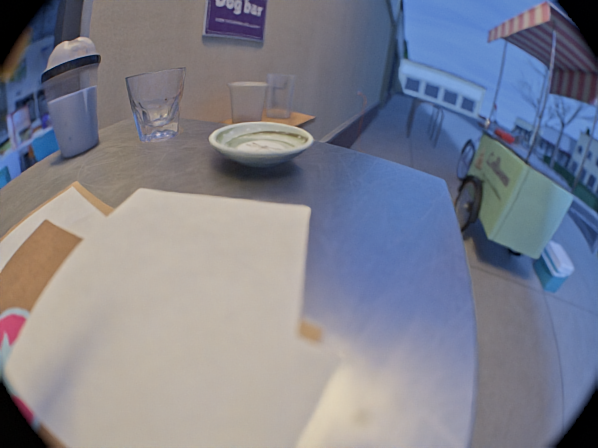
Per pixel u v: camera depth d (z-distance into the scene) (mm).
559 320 1036
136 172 183
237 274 106
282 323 88
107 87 331
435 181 233
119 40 292
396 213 169
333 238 139
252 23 640
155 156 212
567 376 607
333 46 1437
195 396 59
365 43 2320
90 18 194
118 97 370
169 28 391
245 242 126
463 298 108
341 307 102
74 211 125
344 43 1631
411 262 129
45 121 1372
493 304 1244
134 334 70
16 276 65
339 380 74
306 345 83
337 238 140
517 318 1127
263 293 99
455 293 111
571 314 1052
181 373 64
